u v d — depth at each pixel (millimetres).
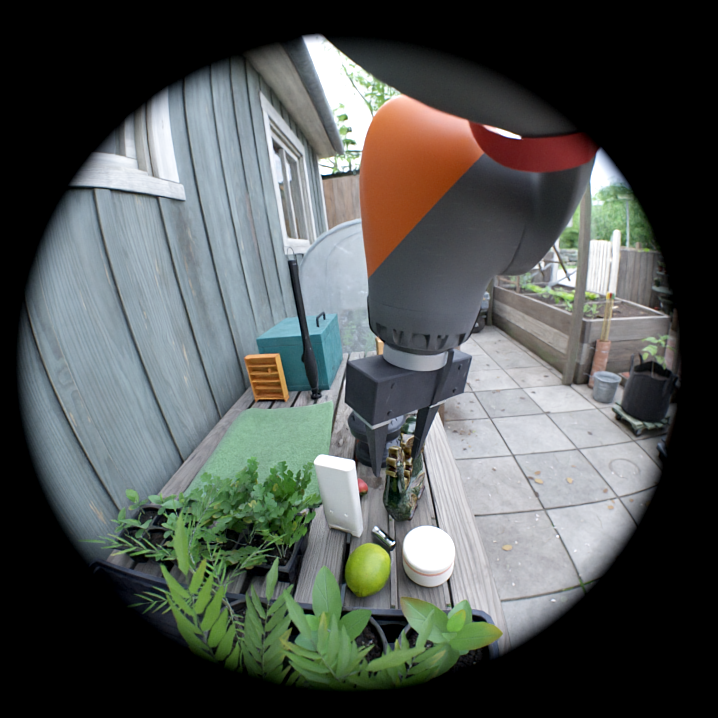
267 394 896
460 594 330
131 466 536
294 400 891
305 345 808
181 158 735
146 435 586
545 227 181
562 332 2386
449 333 237
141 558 397
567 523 1151
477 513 1300
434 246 199
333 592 237
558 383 2301
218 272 914
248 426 747
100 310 493
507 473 1500
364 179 208
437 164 175
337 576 375
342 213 3941
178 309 725
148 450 586
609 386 1870
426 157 176
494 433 1833
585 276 1911
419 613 206
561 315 2369
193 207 799
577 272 1945
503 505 1315
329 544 425
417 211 191
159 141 627
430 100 91
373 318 264
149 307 623
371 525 449
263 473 586
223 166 959
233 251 1035
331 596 235
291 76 1385
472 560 370
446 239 194
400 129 178
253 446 677
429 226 193
